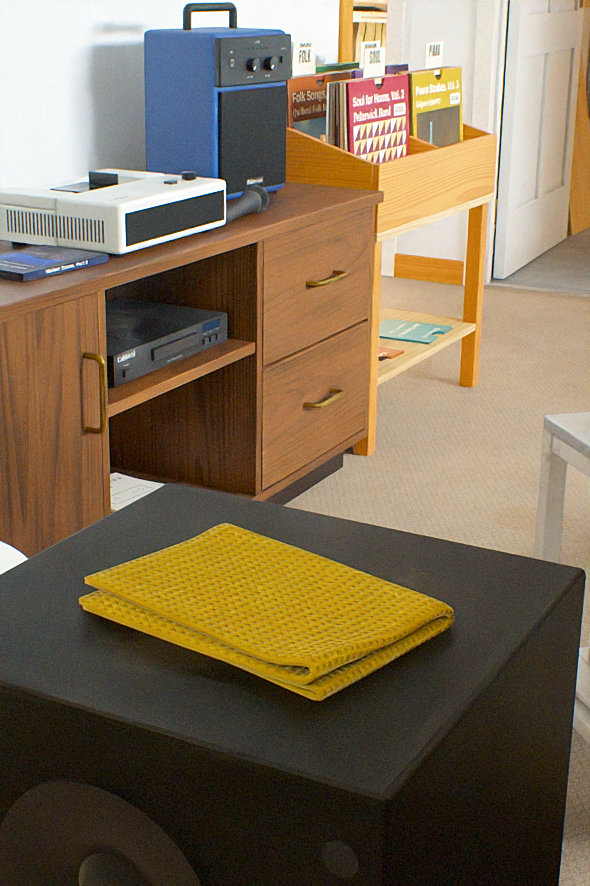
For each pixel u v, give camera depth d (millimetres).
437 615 543
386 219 3124
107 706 491
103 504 2303
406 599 551
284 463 2851
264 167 2879
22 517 2114
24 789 514
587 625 2452
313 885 461
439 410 3628
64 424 2168
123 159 2997
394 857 453
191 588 561
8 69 2629
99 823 496
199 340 2539
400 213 3186
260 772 458
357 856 449
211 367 2542
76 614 559
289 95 3138
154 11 3008
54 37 2731
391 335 3607
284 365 2780
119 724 483
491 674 518
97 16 2838
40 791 506
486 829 540
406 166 3172
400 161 3139
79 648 532
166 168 2821
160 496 684
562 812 643
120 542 629
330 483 3105
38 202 2314
